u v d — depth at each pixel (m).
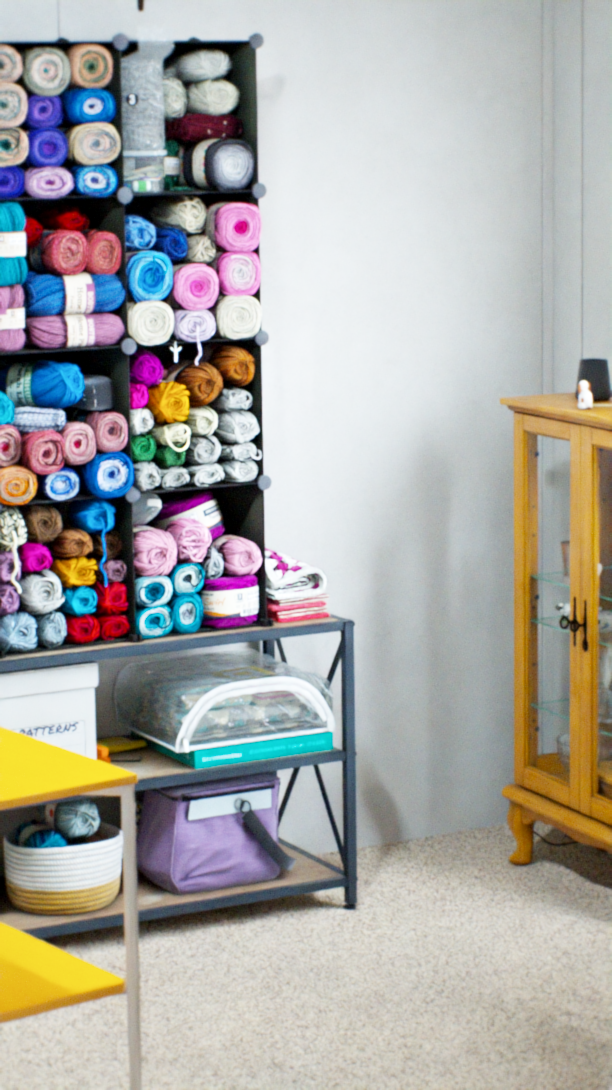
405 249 6.148
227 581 5.628
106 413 5.454
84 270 5.476
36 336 5.353
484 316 6.273
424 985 5.338
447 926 5.713
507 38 6.196
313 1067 4.912
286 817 6.212
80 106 5.319
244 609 5.648
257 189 5.526
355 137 6.046
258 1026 5.119
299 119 5.973
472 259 6.236
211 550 5.639
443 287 6.210
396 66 6.069
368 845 6.329
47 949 3.805
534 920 5.744
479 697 6.417
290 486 6.094
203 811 5.689
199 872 5.703
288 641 6.148
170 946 5.616
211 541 5.718
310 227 6.024
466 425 6.292
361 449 6.168
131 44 5.647
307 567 5.738
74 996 3.610
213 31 5.844
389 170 6.099
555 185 6.300
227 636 5.596
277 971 5.438
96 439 5.441
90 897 5.582
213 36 5.846
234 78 5.586
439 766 6.391
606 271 6.146
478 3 6.147
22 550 5.432
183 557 5.582
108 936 5.679
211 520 5.678
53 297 5.344
